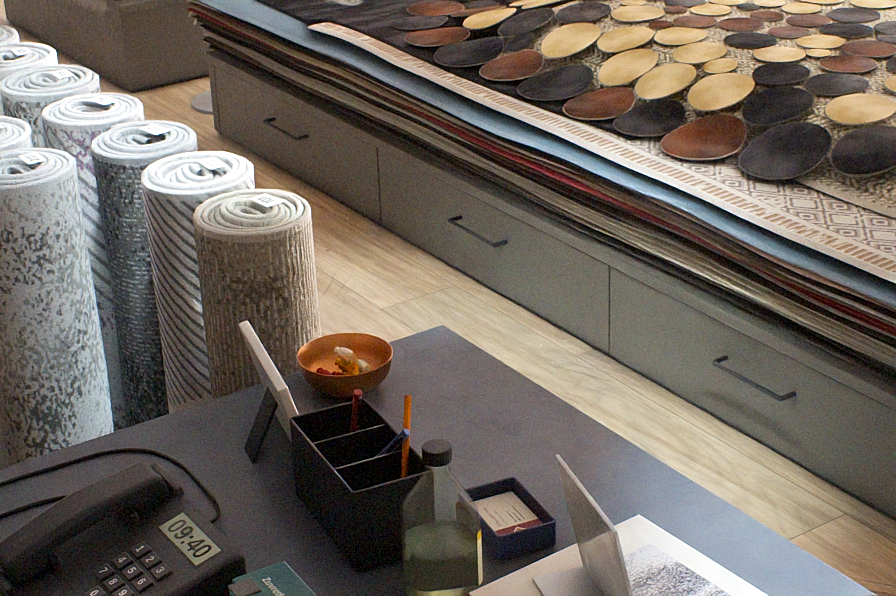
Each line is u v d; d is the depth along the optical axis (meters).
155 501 1.695
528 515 1.744
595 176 3.538
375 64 4.223
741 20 3.991
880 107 3.407
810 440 3.217
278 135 4.808
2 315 2.331
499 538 1.686
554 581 1.558
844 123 3.375
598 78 3.839
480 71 4.014
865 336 3.024
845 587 1.637
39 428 2.399
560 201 3.734
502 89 3.918
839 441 3.149
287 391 1.789
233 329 2.126
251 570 1.700
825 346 3.152
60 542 1.648
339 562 1.707
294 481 1.853
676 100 3.640
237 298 2.105
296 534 1.757
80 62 5.900
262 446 1.926
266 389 1.903
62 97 2.605
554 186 3.700
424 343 2.149
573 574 1.566
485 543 1.719
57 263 2.312
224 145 5.077
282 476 1.864
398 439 1.711
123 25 5.463
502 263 3.979
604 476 1.839
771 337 3.224
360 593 1.657
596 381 3.626
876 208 3.181
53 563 1.645
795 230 3.120
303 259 2.118
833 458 3.176
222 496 1.830
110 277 2.472
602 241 3.659
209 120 5.293
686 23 3.985
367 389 2.003
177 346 2.311
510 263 3.950
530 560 1.698
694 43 3.844
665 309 3.492
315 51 4.434
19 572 1.633
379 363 2.067
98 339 2.424
